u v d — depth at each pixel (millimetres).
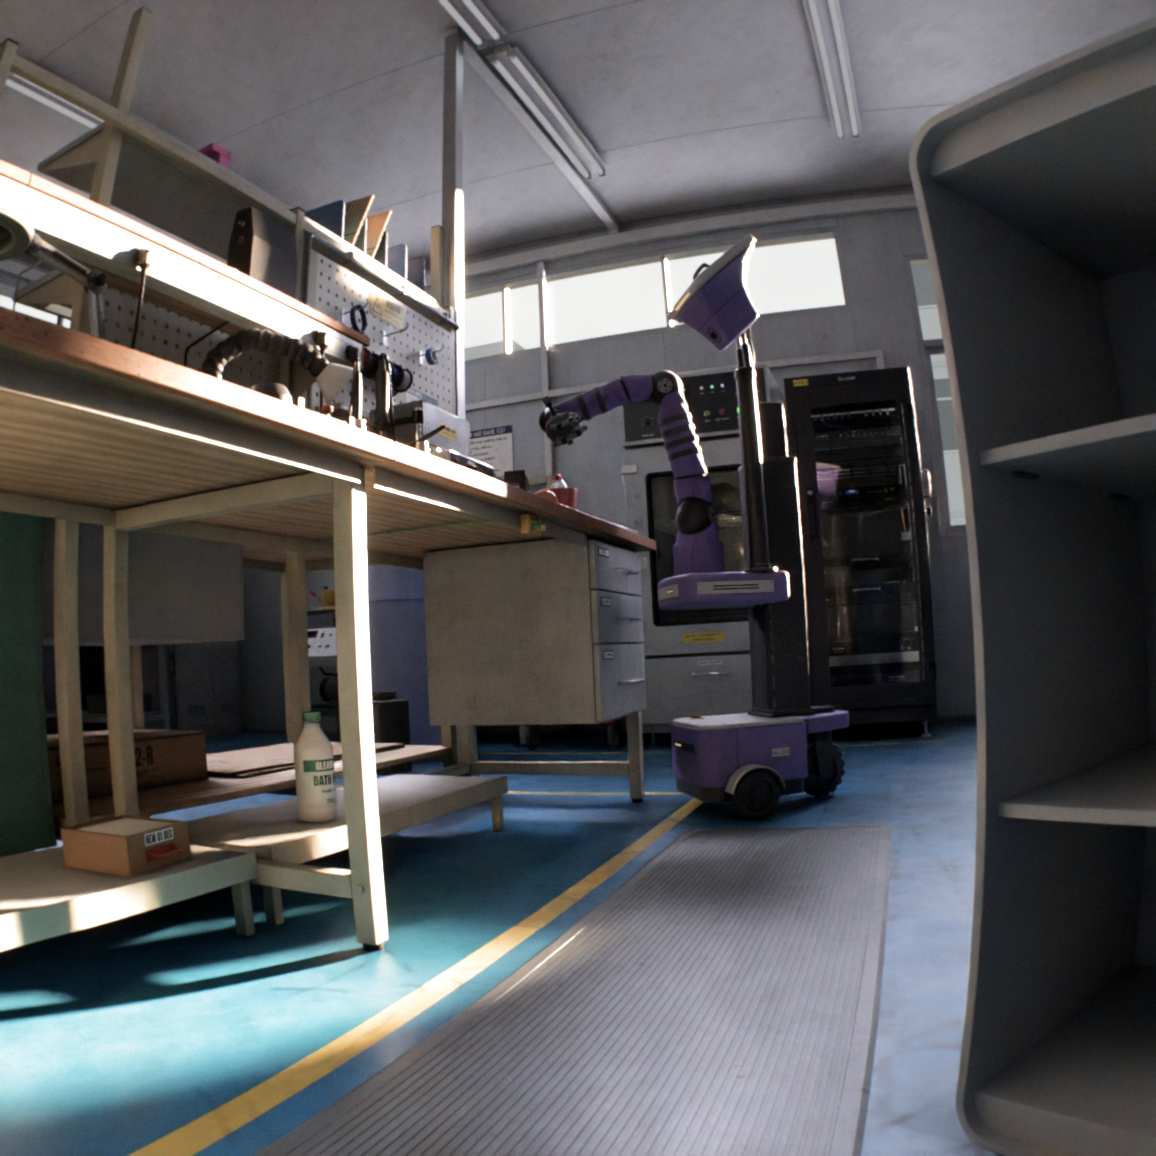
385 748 2823
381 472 1402
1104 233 722
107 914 1070
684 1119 741
